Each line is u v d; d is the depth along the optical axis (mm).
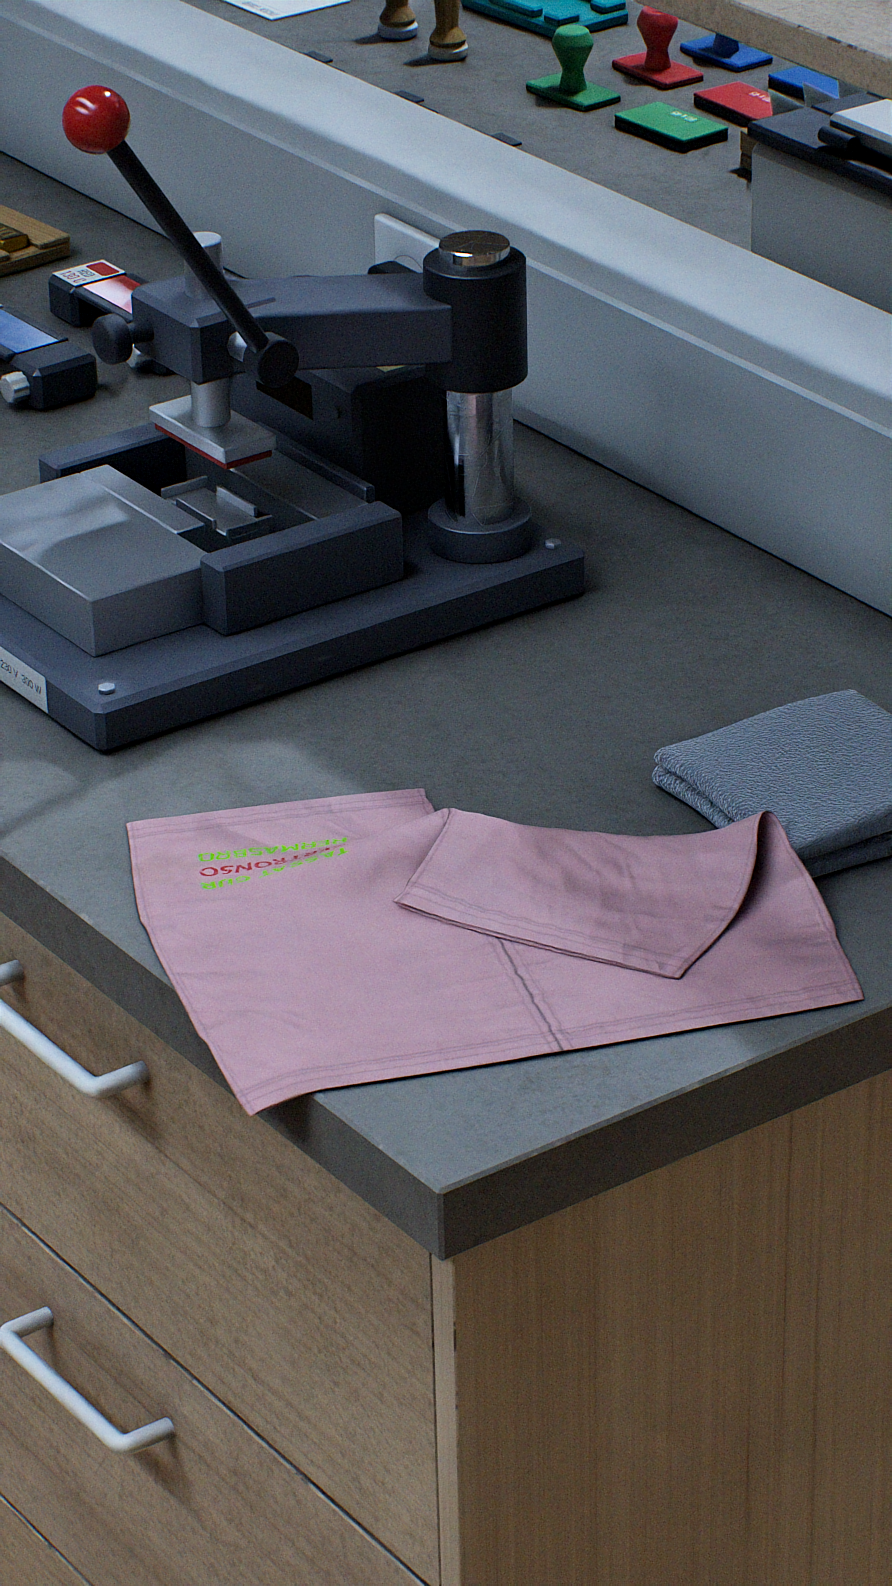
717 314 2435
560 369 2527
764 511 2395
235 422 2314
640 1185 1933
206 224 2835
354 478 2338
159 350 2281
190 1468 2193
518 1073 1910
